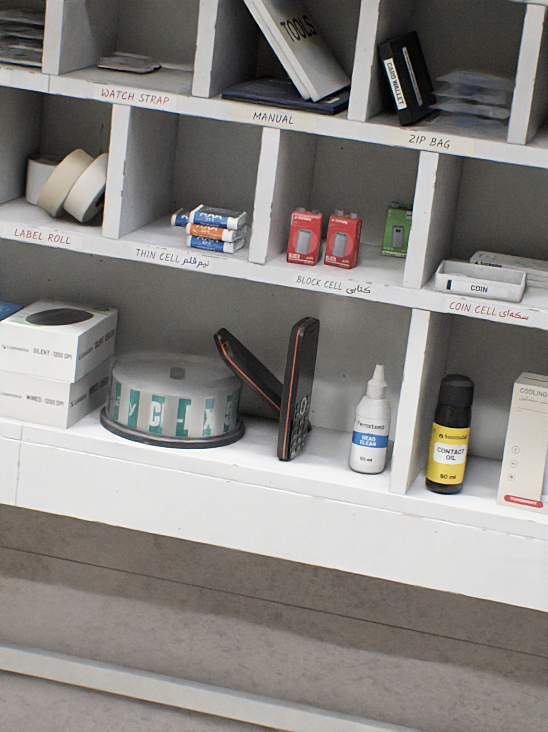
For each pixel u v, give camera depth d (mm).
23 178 1858
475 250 1808
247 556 1944
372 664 1940
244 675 1977
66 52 1713
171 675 1997
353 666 1945
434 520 1716
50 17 1692
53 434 1787
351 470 1770
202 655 1983
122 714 2022
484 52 1762
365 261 1756
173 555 1964
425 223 1655
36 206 1824
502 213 1793
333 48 1794
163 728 2014
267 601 1951
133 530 1968
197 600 1970
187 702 1982
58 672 2010
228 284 1874
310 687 1962
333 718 1947
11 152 1816
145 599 1984
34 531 1996
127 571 1982
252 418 1887
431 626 1914
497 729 1924
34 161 1823
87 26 1755
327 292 1690
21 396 1794
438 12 1763
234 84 1750
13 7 1860
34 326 1780
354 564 1744
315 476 1743
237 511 1759
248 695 1973
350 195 1824
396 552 1731
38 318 1808
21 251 1919
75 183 1739
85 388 1820
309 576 1933
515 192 1785
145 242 1730
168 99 1682
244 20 1746
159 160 1806
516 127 1617
